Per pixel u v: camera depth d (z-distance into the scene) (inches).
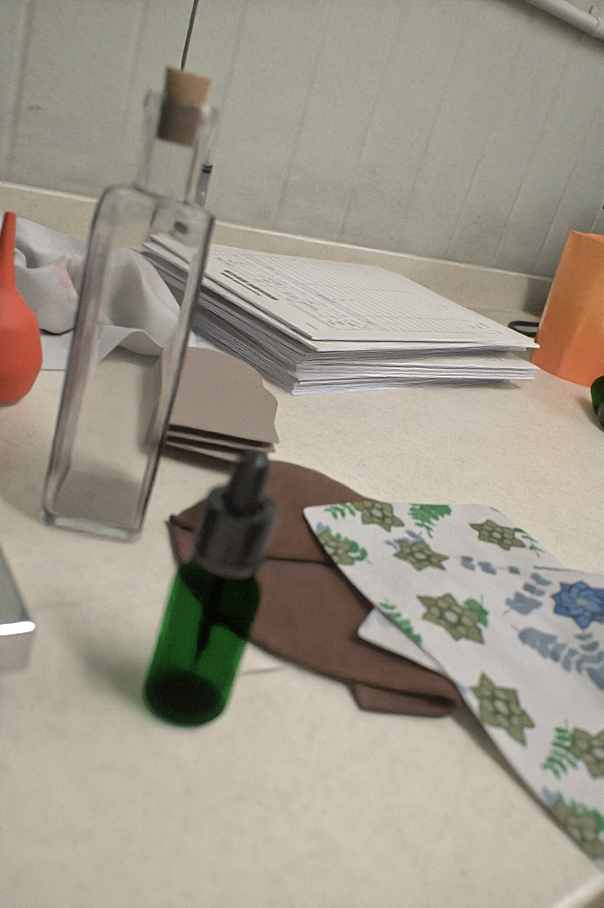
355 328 23.89
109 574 12.73
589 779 11.48
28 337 16.35
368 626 12.76
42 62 26.54
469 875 9.53
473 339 27.26
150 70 28.71
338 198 36.22
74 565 12.68
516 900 9.40
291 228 35.49
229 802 9.48
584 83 41.95
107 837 8.61
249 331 23.38
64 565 12.61
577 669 13.30
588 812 10.92
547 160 43.12
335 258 36.89
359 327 24.14
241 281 25.01
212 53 29.73
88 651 11.05
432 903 9.04
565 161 44.00
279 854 9.04
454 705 11.83
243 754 10.20
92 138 28.67
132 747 9.79
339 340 22.82
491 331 29.25
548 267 47.64
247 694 11.18
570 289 33.05
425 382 27.25
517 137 40.99
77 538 13.36
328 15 31.73
